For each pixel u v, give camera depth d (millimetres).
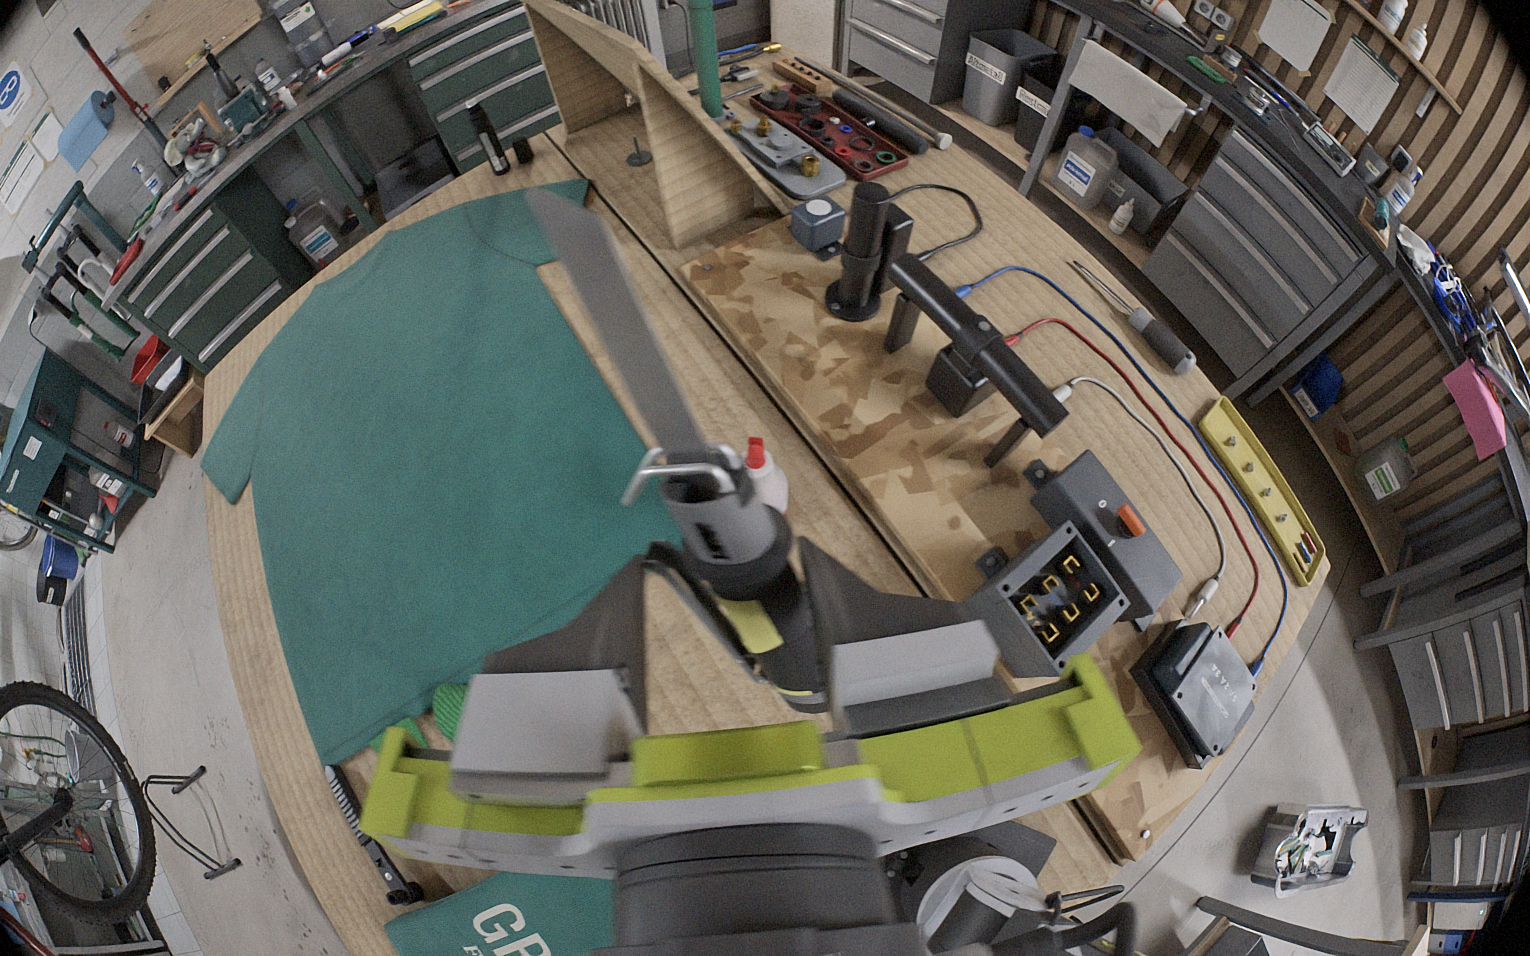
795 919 67
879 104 716
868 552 473
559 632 138
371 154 1711
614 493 500
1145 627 408
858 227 438
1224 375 1485
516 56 1320
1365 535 1207
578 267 105
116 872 687
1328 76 630
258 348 626
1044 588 370
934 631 123
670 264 606
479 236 648
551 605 463
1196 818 982
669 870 77
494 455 521
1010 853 352
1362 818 672
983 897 240
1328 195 656
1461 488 720
